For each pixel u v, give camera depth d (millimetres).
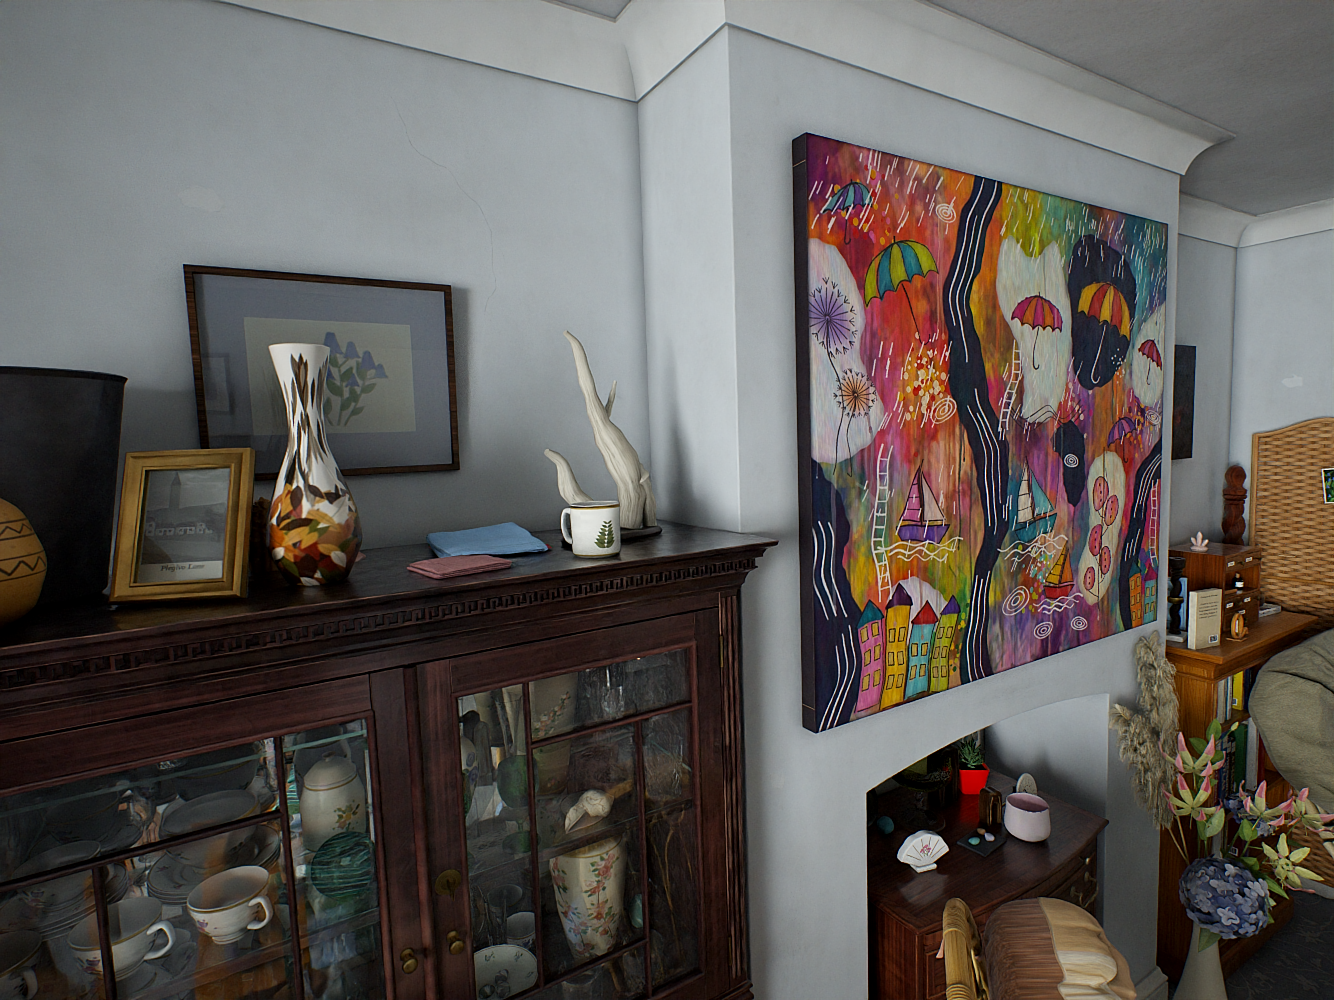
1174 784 2240
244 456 824
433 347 1194
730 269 1166
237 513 810
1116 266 1691
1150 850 2041
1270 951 2399
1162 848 2285
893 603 1353
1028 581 1580
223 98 1035
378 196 1150
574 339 1106
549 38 1247
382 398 1161
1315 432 2544
